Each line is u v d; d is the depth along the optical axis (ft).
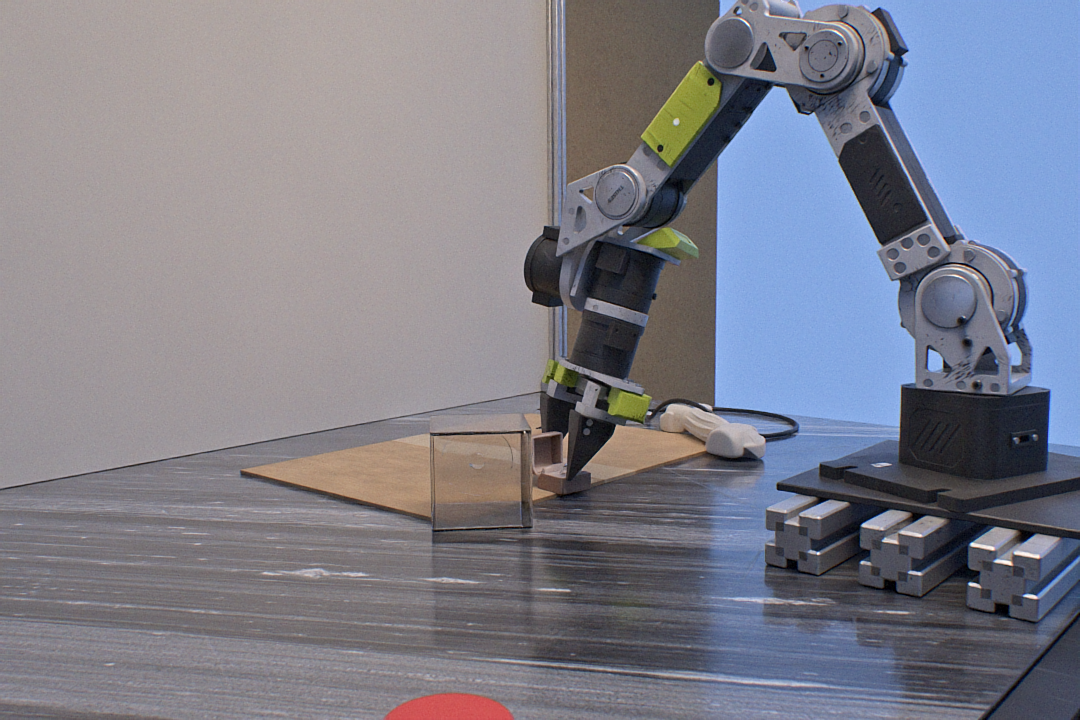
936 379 2.378
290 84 3.772
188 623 1.987
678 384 7.732
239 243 3.655
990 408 2.297
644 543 2.480
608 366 2.918
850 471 2.416
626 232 3.096
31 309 3.124
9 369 3.088
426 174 4.314
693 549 2.429
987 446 2.308
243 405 3.714
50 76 3.120
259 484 3.123
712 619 1.982
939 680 1.703
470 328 4.580
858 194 2.465
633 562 2.335
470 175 4.513
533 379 4.934
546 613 2.021
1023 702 1.643
